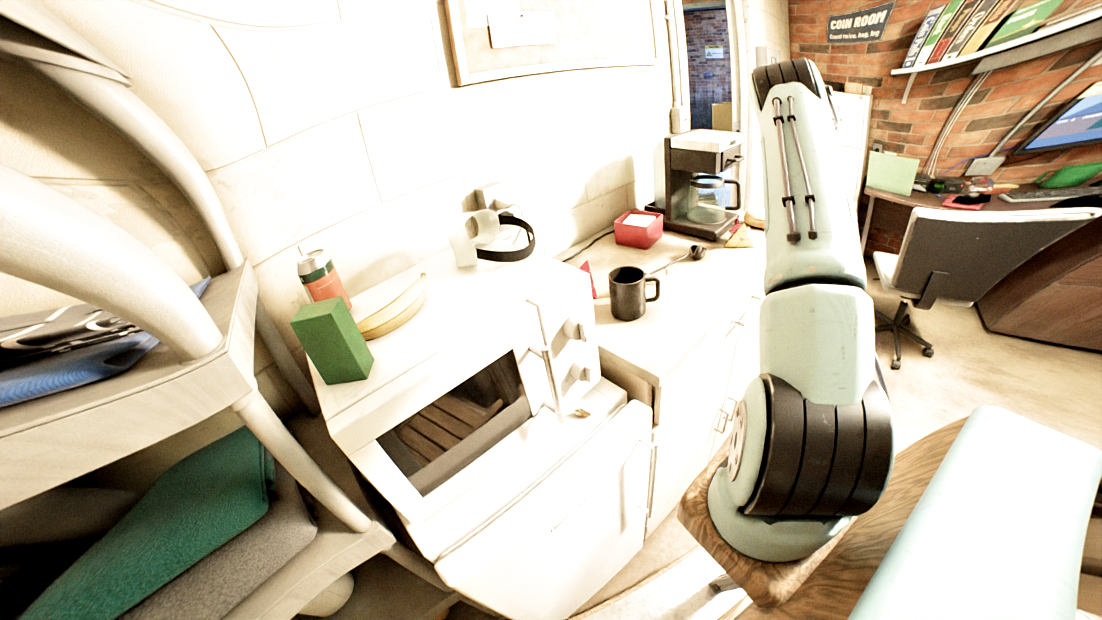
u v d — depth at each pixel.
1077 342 1.360
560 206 1.060
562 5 0.803
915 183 1.739
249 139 0.454
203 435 0.505
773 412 0.221
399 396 0.398
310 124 0.536
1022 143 1.492
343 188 0.631
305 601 0.364
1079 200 1.224
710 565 0.855
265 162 0.493
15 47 0.307
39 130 0.346
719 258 0.955
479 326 0.493
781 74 0.358
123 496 0.445
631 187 1.266
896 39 1.643
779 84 0.357
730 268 0.904
